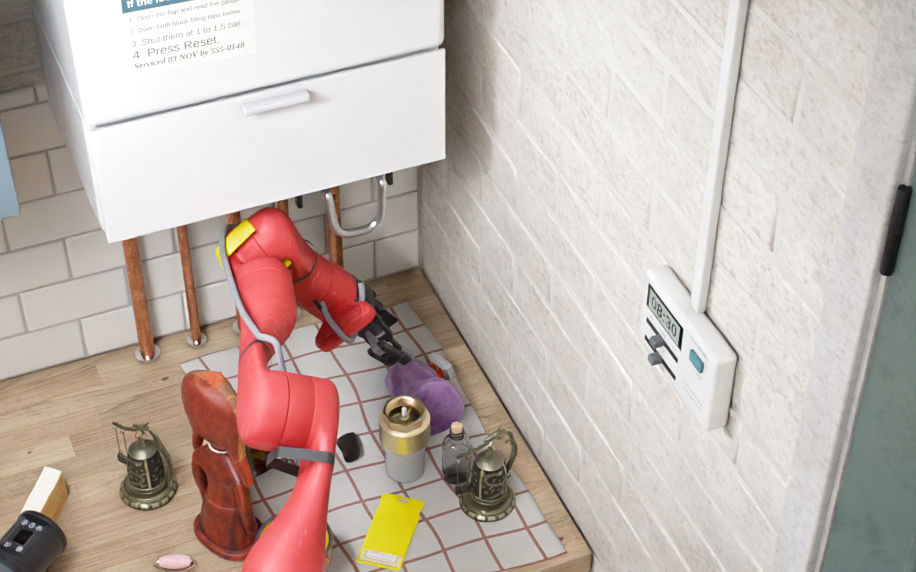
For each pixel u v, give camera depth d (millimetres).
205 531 2327
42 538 2220
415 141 2185
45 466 2437
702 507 1963
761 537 1837
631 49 1818
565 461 2356
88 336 2569
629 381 2067
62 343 2558
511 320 2416
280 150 2108
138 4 1901
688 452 1960
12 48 2223
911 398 1480
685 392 1845
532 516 2377
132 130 2004
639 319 1993
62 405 2523
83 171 2122
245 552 2310
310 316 2666
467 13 2254
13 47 2222
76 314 2533
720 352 1764
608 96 1908
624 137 1891
